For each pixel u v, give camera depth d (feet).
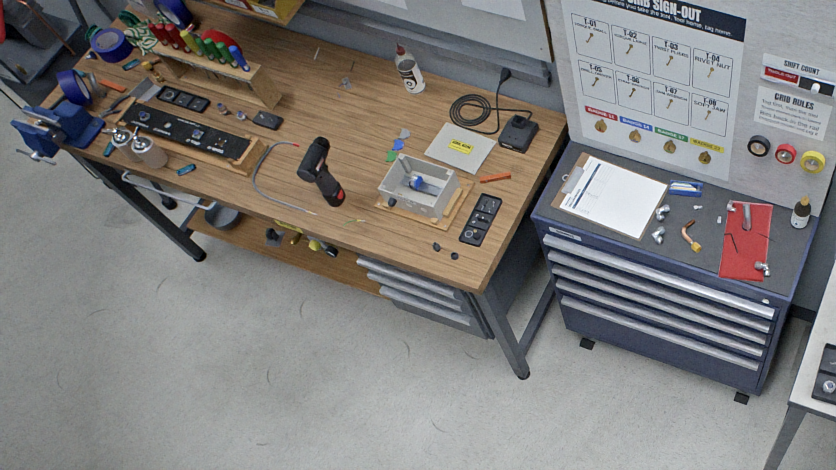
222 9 9.061
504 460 9.831
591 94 7.078
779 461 9.029
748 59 5.985
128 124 8.102
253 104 8.360
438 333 10.548
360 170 8.025
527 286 10.825
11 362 10.435
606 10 6.076
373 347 10.472
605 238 7.417
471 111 8.320
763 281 7.200
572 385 10.229
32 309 10.753
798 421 7.617
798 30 5.558
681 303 7.851
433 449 9.897
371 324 10.611
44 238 11.214
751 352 8.292
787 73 5.964
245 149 7.945
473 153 8.058
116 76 8.561
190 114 8.338
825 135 6.423
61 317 10.700
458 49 7.973
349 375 10.312
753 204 7.530
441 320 8.997
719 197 7.576
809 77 5.887
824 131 6.383
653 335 8.882
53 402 10.200
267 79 8.142
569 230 7.483
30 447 9.956
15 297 10.831
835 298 7.381
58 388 10.278
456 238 7.686
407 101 8.382
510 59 7.915
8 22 8.781
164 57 8.217
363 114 8.317
